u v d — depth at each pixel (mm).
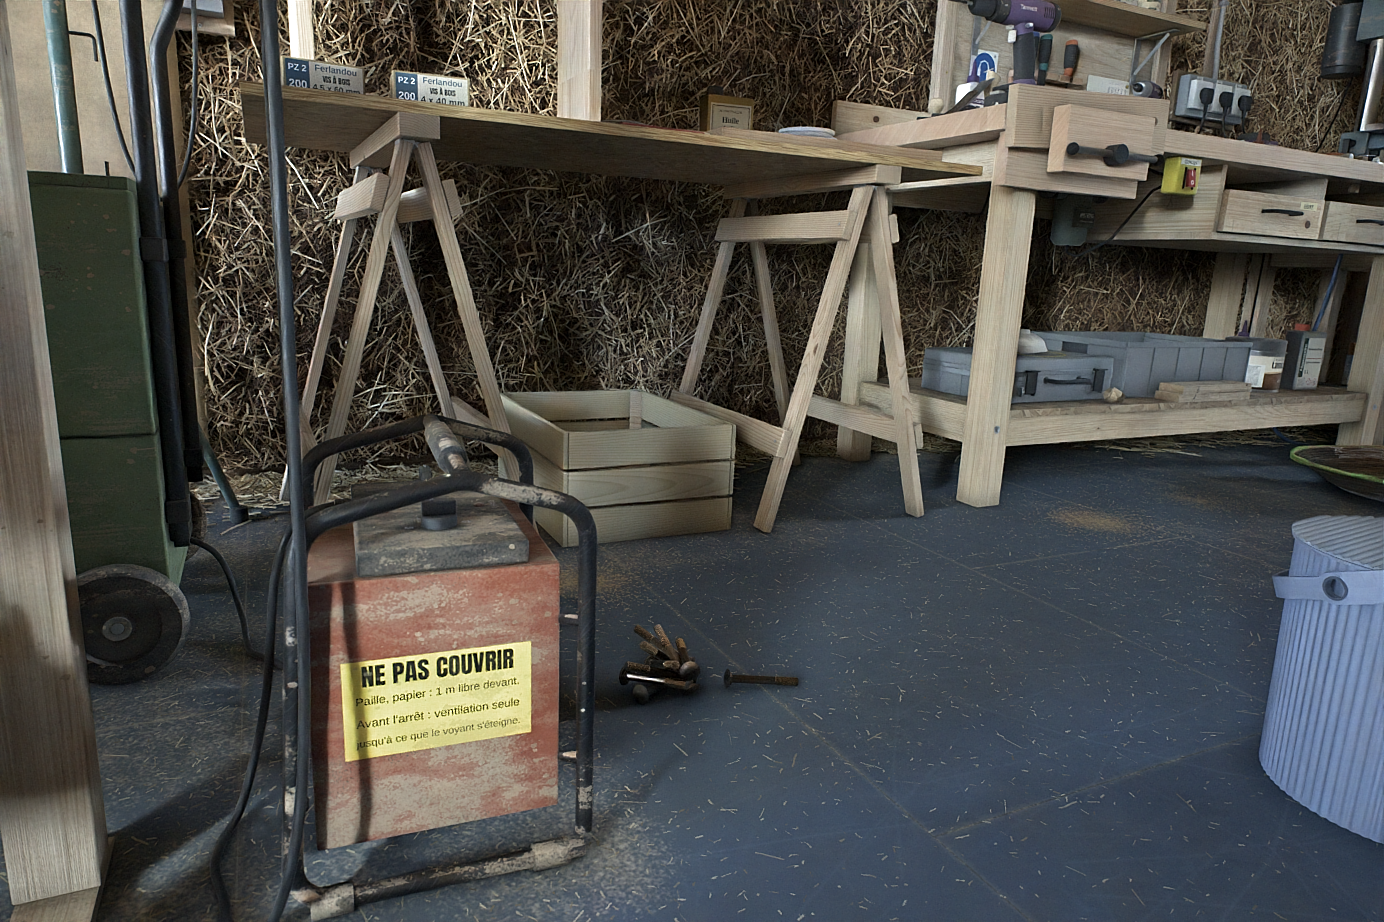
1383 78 3009
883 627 1331
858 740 1007
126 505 1049
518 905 728
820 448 2583
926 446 2708
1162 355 2359
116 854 769
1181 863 816
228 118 1750
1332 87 3201
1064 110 1789
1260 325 3204
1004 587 1525
